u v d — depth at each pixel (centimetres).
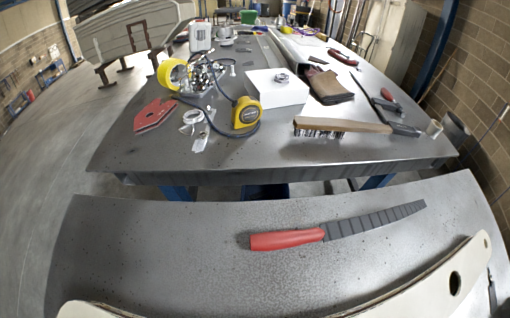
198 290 19.5
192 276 20.8
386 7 157.0
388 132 38.0
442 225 23.1
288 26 132.7
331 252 23.3
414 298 12.7
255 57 78.5
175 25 209.4
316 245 24.3
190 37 79.3
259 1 971.3
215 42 103.0
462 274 11.8
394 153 37.7
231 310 17.9
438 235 21.9
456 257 14.4
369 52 229.4
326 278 20.7
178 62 49.5
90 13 162.4
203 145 37.9
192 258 22.7
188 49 93.9
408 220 25.4
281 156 36.4
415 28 143.1
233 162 35.2
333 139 40.3
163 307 17.0
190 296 18.8
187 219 26.9
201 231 25.7
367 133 42.4
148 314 15.8
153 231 24.9
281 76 49.1
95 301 14.6
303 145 38.7
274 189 130.0
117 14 171.7
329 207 28.6
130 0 160.2
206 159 35.5
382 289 18.0
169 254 22.7
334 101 52.5
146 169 33.3
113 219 25.2
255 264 22.6
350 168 44.1
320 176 45.8
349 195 30.1
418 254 20.5
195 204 28.8
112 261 20.1
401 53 178.0
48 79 391.5
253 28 138.8
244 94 53.0
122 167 33.4
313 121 37.9
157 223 25.9
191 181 44.1
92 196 27.7
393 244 22.8
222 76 62.5
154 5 179.9
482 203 23.7
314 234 23.4
